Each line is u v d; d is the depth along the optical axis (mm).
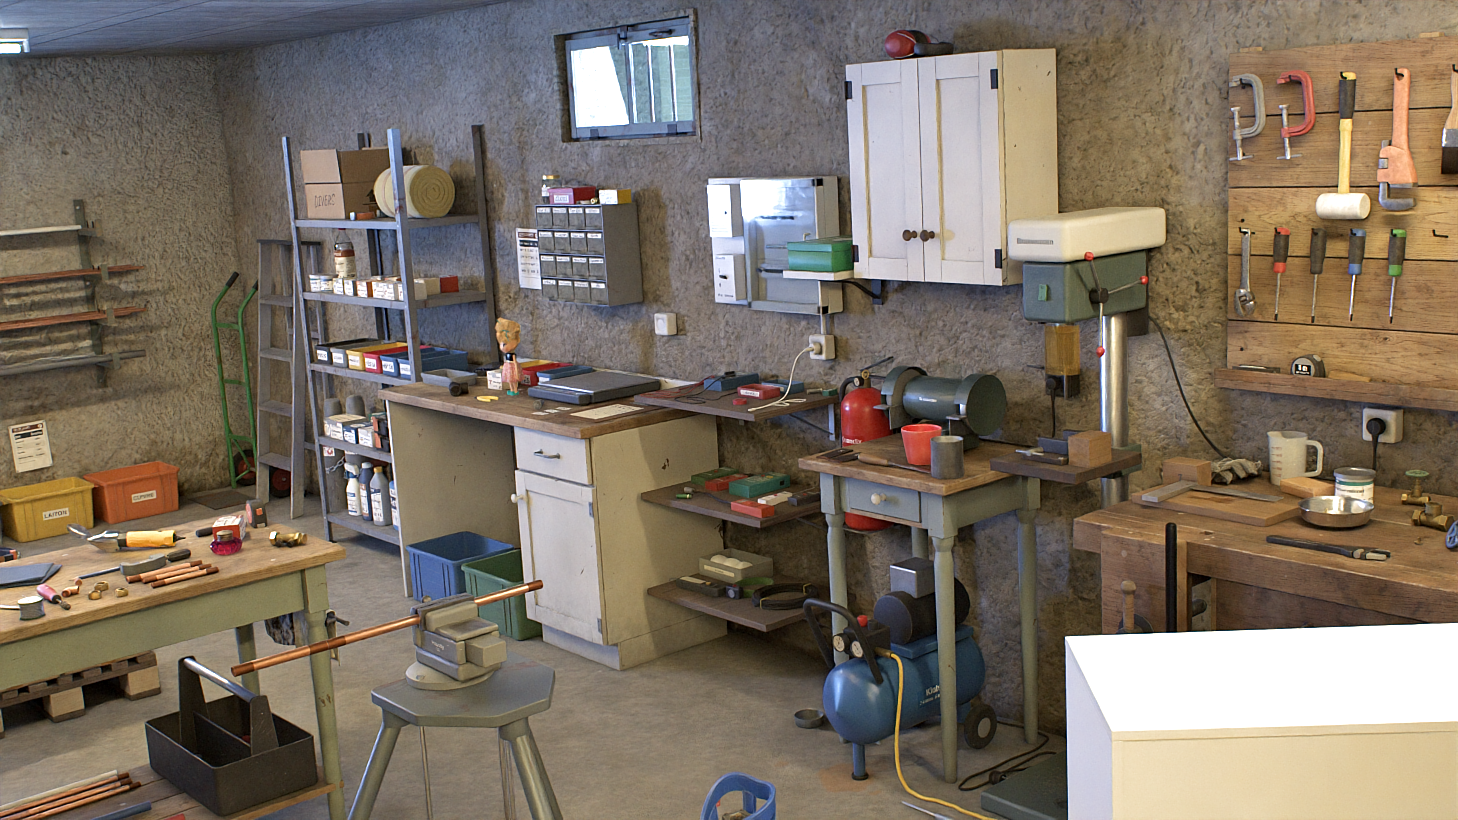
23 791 4383
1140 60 3786
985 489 4052
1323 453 3583
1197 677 2437
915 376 4289
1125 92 3832
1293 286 3518
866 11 4454
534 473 5198
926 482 3893
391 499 6529
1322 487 3385
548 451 5081
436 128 6387
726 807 4018
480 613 5615
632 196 5443
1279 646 2553
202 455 8125
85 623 3437
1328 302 3459
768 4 4762
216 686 5155
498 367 6051
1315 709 2284
